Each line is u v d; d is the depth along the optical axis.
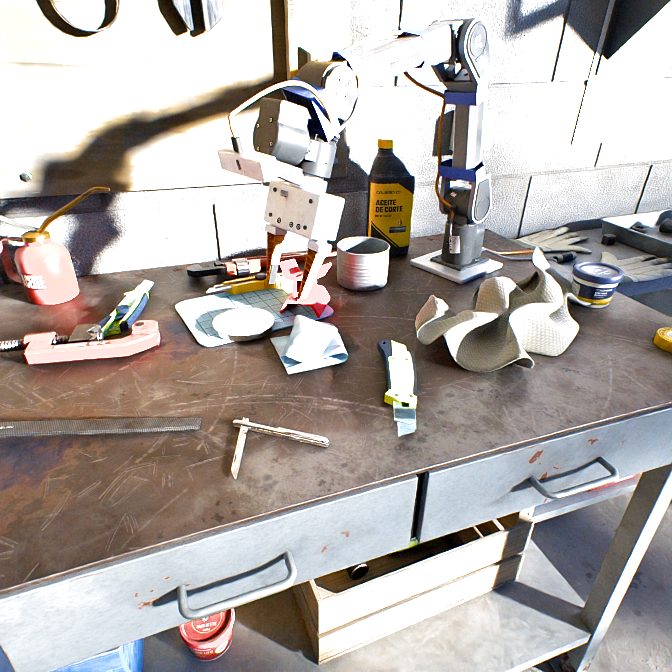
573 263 1.182
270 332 0.802
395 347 0.721
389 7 0.960
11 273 0.902
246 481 0.525
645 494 0.882
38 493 0.511
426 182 1.169
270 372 0.703
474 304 0.898
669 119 1.327
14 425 0.580
